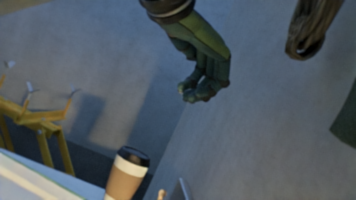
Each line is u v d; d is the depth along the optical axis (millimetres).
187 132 1180
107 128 3005
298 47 586
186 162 1070
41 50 2885
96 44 2906
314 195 505
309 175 531
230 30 1187
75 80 2934
